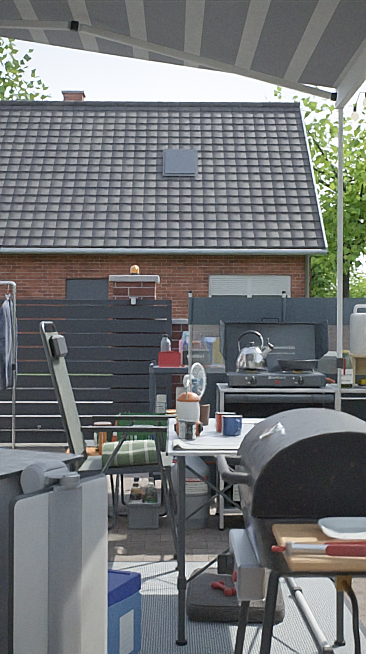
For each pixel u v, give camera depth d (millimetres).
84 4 3976
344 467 1890
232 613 3803
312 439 1889
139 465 4985
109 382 9095
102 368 9093
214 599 3887
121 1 3863
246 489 2025
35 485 1960
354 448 1890
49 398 9089
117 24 4189
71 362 9090
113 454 4811
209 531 5464
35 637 1900
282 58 4349
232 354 5910
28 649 1880
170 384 9086
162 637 3635
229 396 5448
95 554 2094
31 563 1886
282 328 5946
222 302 6006
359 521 1849
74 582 1991
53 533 1937
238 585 1974
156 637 3634
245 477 1998
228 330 5940
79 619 2012
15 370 7470
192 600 3890
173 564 4714
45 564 1928
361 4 3527
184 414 3965
